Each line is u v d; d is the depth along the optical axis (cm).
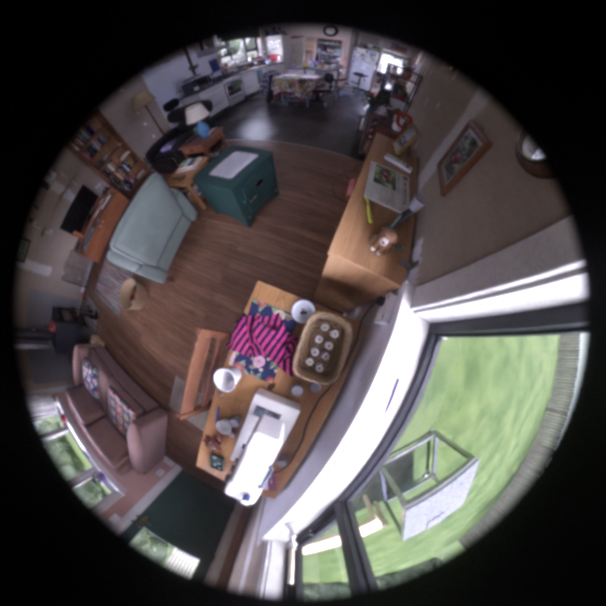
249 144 172.5
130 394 109.2
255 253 152.7
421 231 51.6
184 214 128.3
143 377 139.7
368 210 55.1
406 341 43.7
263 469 38.5
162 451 114.4
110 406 92.1
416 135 42.9
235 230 155.5
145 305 148.2
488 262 17.9
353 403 57.7
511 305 14.9
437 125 35.2
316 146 170.5
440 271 35.8
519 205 9.2
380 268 54.2
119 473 51.9
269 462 39.0
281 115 184.7
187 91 92.8
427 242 45.8
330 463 39.9
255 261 151.9
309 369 69.9
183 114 95.3
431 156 45.9
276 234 154.6
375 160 60.4
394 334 43.9
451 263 31.5
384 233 44.2
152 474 88.9
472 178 21.6
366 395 42.4
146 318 146.7
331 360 70.3
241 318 70.5
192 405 61.5
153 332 145.2
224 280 150.2
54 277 74.8
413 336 43.8
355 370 71.6
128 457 72.5
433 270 39.3
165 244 119.1
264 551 25.4
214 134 112.6
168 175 169.9
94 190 94.1
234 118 187.3
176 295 149.1
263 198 138.4
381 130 86.0
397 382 41.9
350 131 177.5
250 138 174.7
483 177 17.3
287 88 135.2
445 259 34.3
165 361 142.2
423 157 55.5
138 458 73.5
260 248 153.2
